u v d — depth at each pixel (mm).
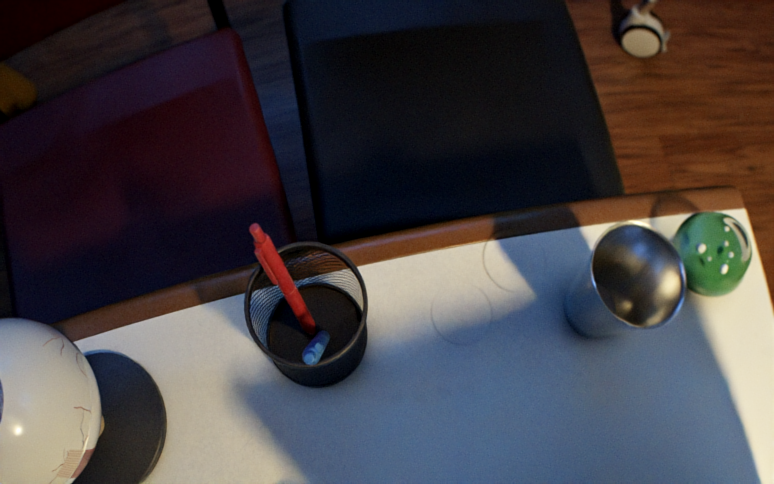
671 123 1034
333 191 699
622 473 416
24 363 309
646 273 356
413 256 441
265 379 465
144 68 740
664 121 1038
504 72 651
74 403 330
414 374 444
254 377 467
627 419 414
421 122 675
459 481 440
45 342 326
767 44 960
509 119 653
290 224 720
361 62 685
